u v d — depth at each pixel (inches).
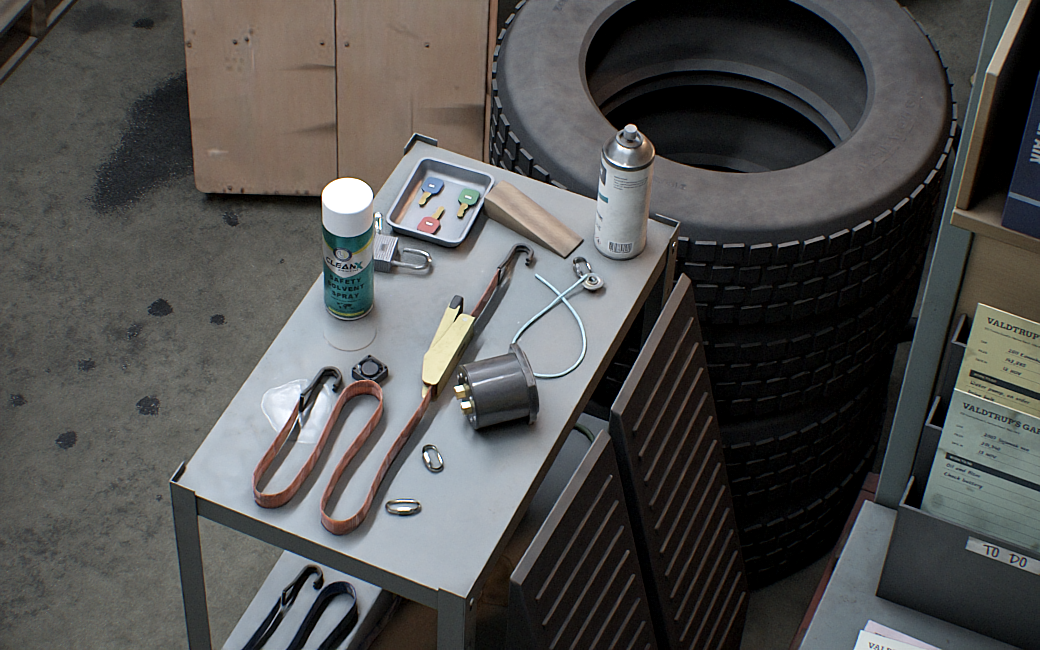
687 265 125.72
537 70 131.44
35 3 179.72
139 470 153.88
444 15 156.75
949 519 99.52
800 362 133.40
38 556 148.66
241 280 165.97
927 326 97.99
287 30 157.79
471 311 115.42
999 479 97.07
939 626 102.11
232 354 161.18
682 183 125.74
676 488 120.81
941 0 190.82
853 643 101.34
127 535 150.18
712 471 125.95
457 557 105.16
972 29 188.48
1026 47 84.14
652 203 125.01
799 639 137.88
